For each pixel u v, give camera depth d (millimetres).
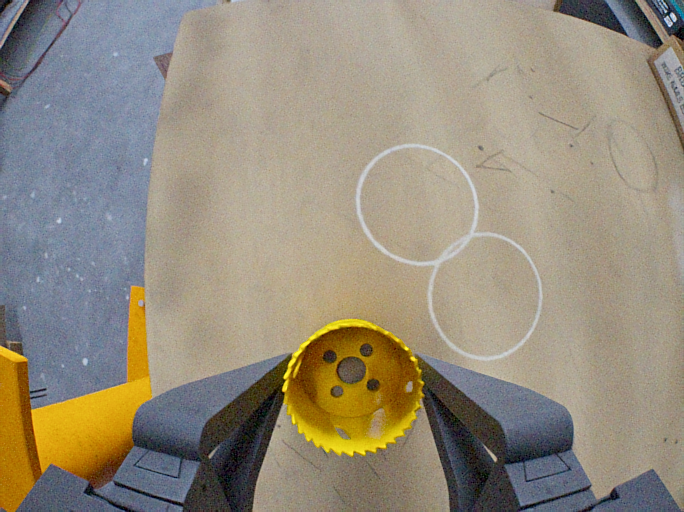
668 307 163
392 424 125
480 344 162
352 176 177
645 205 175
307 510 148
